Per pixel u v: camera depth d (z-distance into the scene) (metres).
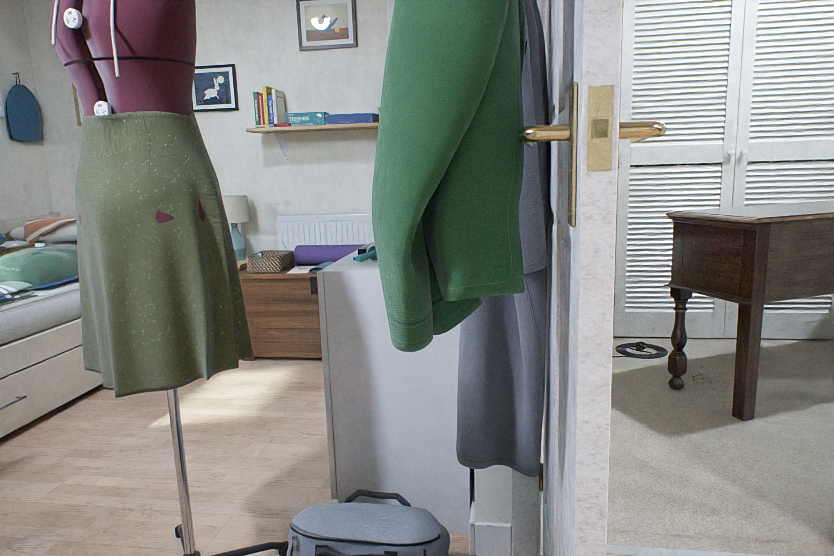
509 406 1.341
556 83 0.993
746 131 3.229
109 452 2.299
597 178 0.603
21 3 3.708
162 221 1.261
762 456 2.107
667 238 3.415
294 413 2.608
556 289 0.998
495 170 0.729
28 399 2.511
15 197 3.663
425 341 0.804
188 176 1.278
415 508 1.476
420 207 0.717
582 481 0.666
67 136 3.842
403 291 0.751
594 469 0.661
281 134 3.624
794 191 3.255
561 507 0.928
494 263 0.750
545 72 1.218
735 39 3.154
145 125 1.246
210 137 3.697
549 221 1.285
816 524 1.713
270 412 2.627
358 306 1.642
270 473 2.101
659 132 0.640
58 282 2.815
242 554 1.598
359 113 3.325
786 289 2.347
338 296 1.645
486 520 1.616
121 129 1.245
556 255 0.997
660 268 3.440
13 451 2.334
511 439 1.355
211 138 3.697
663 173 3.351
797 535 1.667
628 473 2.023
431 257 0.807
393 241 0.739
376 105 3.504
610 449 2.194
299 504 1.901
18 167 3.685
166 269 1.277
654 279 3.455
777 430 2.301
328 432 1.730
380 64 3.457
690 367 3.016
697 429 2.331
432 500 1.718
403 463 1.710
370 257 1.708
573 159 0.642
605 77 0.584
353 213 3.648
